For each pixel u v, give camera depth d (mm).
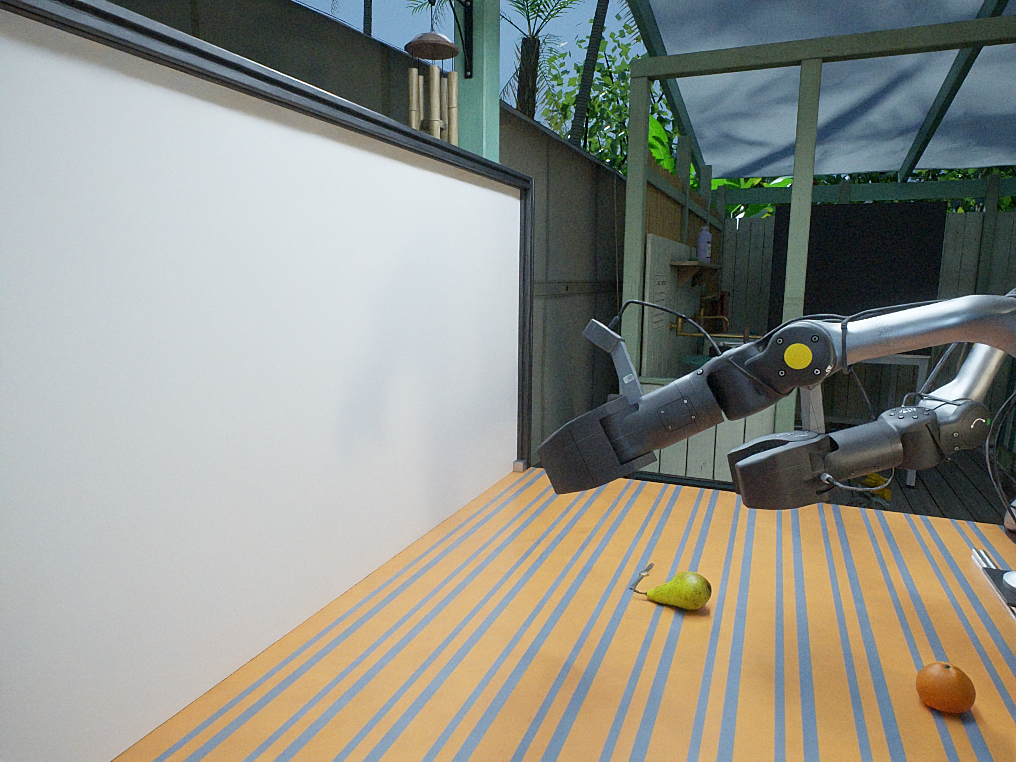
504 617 972
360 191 1011
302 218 893
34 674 599
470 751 697
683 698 789
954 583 1098
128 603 684
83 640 640
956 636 934
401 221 1125
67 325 606
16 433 571
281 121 844
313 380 936
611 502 1474
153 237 683
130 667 691
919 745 714
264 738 713
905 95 3954
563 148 2665
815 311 4107
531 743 710
